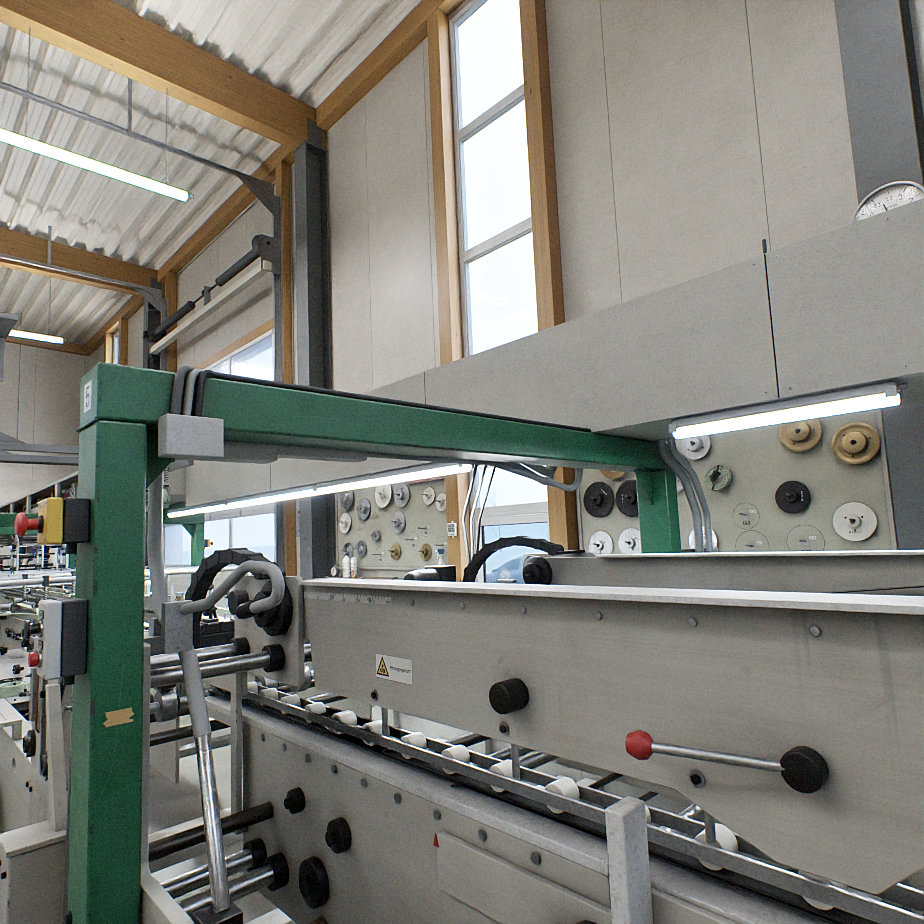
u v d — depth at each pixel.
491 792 0.979
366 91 6.790
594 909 0.783
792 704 0.640
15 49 6.413
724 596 0.677
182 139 8.000
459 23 5.828
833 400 1.554
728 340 1.732
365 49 6.568
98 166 5.696
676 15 4.136
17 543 7.396
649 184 4.228
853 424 3.227
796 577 1.649
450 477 5.351
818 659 0.624
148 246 10.730
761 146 3.692
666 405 1.860
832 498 3.304
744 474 3.644
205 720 1.053
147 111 7.435
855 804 0.596
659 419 1.874
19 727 1.944
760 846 0.657
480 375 2.443
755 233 3.696
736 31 3.834
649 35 4.279
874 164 2.999
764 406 1.673
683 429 1.843
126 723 1.021
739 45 3.816
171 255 10.859
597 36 4.598
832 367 1.540
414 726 3.284
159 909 0.953
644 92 4.287
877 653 0.588
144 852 1.067
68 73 6.825
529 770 0.978
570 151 4.734
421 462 2.684
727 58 3.868
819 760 0.610
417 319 6.005
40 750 1.634
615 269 4.396
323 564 6.884
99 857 0.975
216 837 0.968
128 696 1.027
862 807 0.592
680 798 1.854
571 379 2.120
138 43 6.010
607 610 0.805
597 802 0.886
